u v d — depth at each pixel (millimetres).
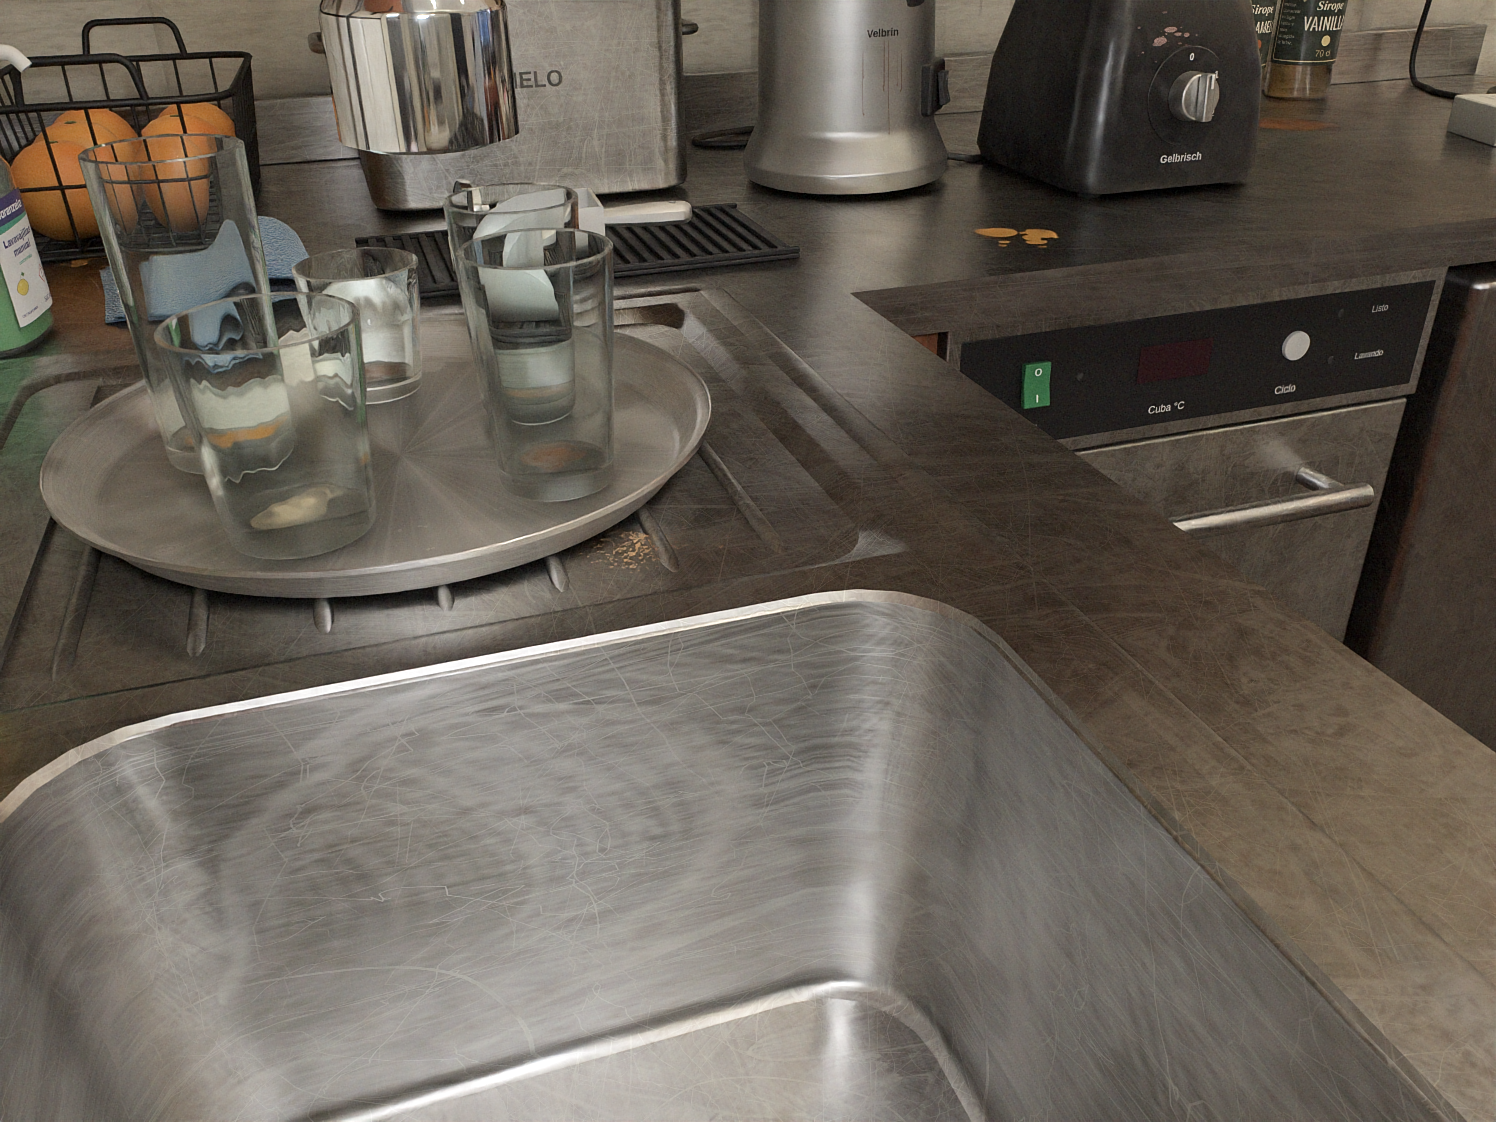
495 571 482
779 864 506
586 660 438
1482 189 1031
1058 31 1017
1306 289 973
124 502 544
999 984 458
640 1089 495
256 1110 467
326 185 1112
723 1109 487
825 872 515
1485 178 1067
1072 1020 410
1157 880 355
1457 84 1531
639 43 993
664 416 622
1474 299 1022
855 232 937
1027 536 503
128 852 404
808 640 465
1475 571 1177
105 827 396
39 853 374
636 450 586
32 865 371
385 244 911
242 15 1154
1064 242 903
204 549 505
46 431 616
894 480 546
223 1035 448
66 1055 372
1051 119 1030
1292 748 379
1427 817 351
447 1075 495
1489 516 1147
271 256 820
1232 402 1000
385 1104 488
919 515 516
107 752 390
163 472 572
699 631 448
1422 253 942
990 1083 475
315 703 411
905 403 632
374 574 457
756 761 481
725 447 596
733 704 466
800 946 529
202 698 407
